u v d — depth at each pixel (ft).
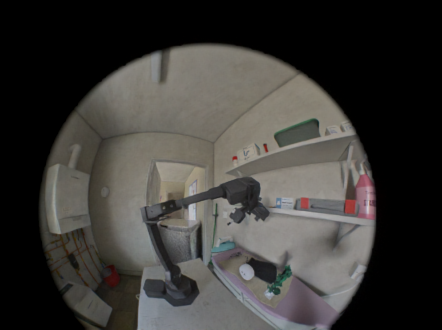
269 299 0.450
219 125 2.301
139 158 2.200
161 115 1.264
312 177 0.485
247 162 1.350
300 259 0.663
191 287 0.920
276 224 1.390
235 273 1.273
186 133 2.857
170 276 0.677
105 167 1.222
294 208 0.970
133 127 1.181
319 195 0.414
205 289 0.917
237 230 2.656
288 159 0.720
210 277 1.218
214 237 4.194
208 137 3.308
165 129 2.211
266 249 1.566
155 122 1.532
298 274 0.565
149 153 2.389
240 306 0.511
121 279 1.501
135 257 2.496
